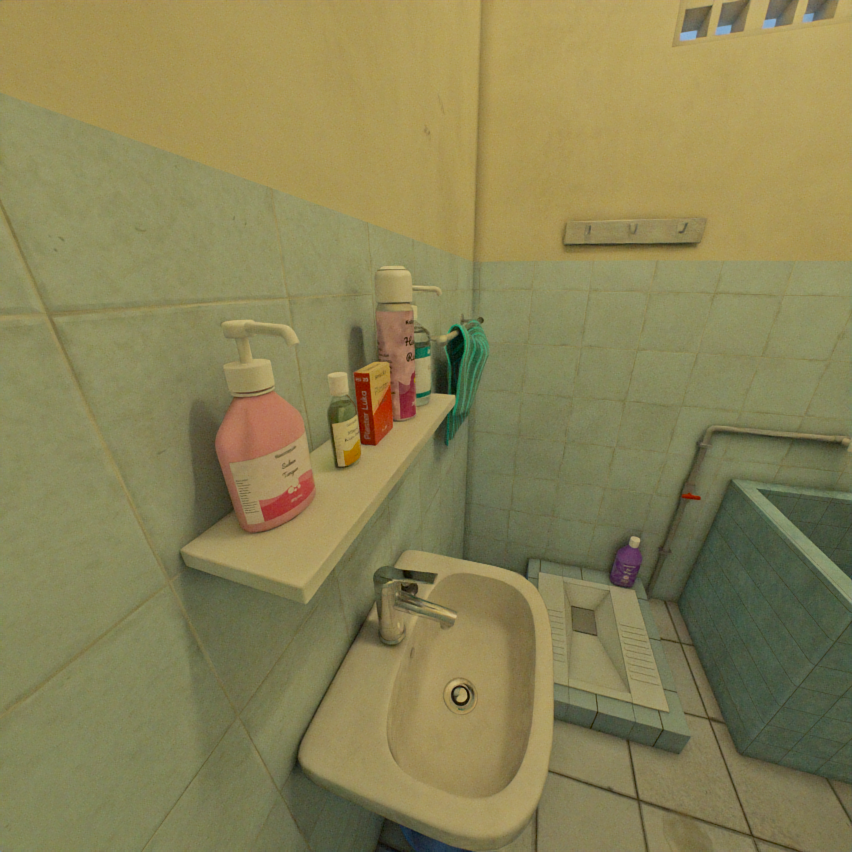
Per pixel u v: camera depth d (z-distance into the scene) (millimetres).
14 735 171
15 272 156
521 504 1600
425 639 681
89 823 209
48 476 177
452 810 382
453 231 922
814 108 831
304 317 372
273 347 332
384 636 575
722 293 1052
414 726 571
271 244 312
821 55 791
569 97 970
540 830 891
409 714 580
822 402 1084
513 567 1770
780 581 962
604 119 967
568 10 893
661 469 1339
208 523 281
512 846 864
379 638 586
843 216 895
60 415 179
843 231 907
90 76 171
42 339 168
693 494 1340
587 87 948
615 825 894
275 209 311
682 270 1061
